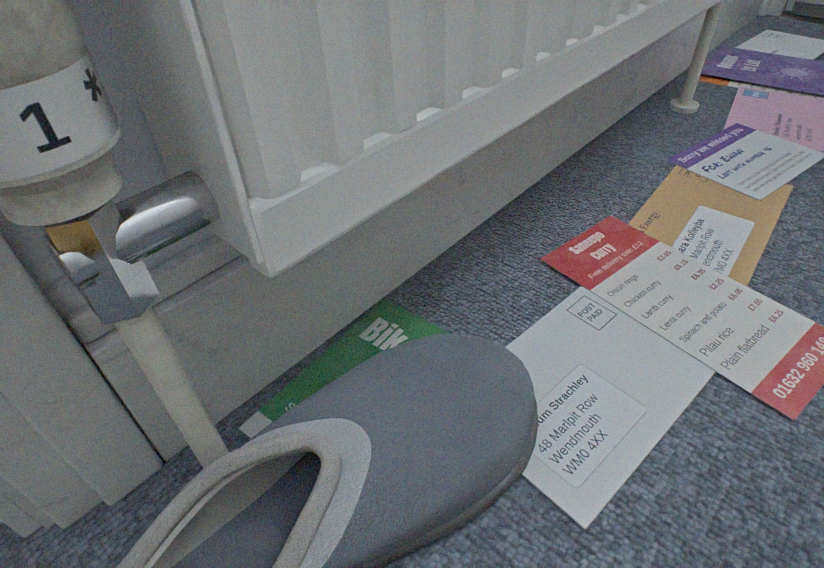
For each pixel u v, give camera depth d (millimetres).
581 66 327
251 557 251
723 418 321
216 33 148
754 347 359
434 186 401
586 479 292
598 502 282
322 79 182
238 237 196
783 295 401
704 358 353
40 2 121
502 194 493
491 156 447
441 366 294
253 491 271
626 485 291
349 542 216
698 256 437
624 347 364
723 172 537
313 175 198
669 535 269
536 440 312
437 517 247
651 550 264
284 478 282
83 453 262
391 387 278
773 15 967
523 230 478
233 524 263
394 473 237
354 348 376
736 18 862
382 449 244
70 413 246
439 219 427
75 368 239
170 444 308
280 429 253
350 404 266
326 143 198
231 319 302
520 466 288
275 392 350
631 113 661
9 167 130
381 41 197
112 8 167
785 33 875
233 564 249
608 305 396
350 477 231
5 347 211
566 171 556
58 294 236
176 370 218
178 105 171
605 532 272
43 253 223
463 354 303
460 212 448
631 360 355
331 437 246
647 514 278
